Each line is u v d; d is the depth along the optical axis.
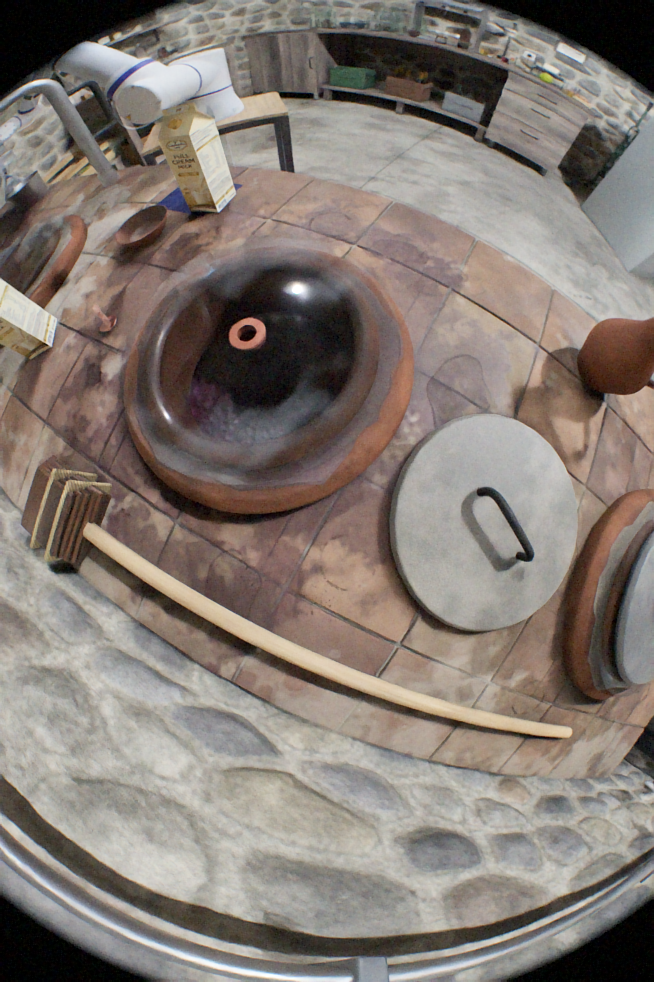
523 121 0.710
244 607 0.416
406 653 0.413
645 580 0.312
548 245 1.084
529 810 0.306
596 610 0.365
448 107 0.912
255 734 0.338
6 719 0.134
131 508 0.421
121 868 0.076
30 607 0.292
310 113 1.141
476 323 0.430
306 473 0.373
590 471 0.424
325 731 0.413
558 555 0.392
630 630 0.309
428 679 0.411
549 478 0.396
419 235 0.436
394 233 0.437
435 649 0.413
